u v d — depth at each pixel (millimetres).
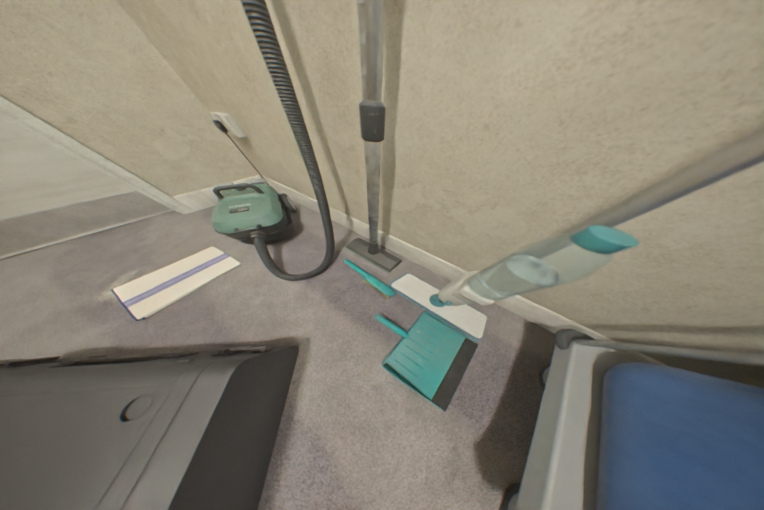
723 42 116
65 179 638
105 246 727
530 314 509
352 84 283
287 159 652
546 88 173
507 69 178
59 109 521
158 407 228
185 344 473
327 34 246
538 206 267
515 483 311
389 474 326
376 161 318
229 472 244
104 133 598
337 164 488
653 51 130
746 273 195
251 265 673
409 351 471
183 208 881
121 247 725
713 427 172
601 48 141
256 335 493
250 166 969
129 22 505
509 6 149
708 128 142
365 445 351
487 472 330
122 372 259
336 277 642
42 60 464
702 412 184
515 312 552
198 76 544
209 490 216
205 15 342
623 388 245
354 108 316
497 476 327
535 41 156
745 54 115
